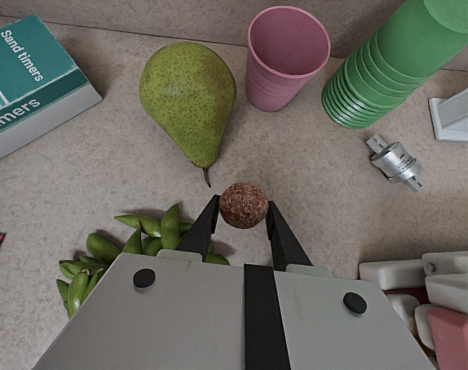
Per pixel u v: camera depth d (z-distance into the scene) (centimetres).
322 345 5.4
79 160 20.5
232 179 21.6
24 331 17.2
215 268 7.4
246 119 23.1
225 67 16.9
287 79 17.1
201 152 18.7
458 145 25.1
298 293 6.8
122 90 22.4
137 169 20.8
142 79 16.4
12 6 21.7
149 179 20.7
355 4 20.0
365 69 18.4
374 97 19.3
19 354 16.9
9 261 18.1
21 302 17.6
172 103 15.6
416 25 14.6
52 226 19.0
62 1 20.9
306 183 22.2
